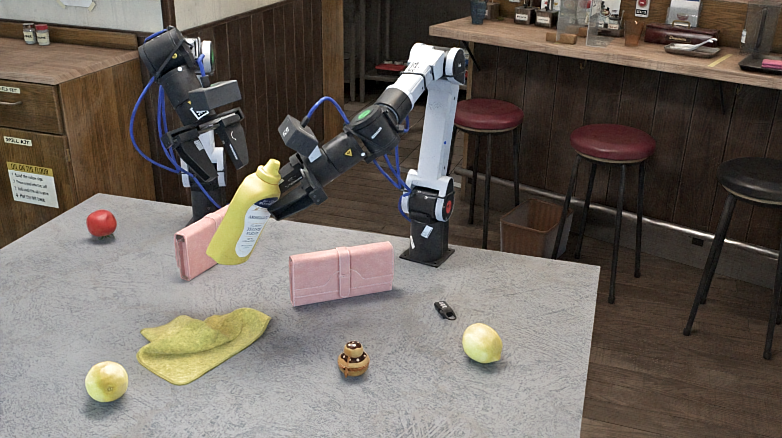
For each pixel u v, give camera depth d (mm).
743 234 3055
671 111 3070
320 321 1380
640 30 3100
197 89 1215
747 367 2562
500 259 1615
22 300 1429
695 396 2414
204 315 1392
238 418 1132
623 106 3182
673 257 3261
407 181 1562
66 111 2615
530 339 1339
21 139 2689
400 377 1231
